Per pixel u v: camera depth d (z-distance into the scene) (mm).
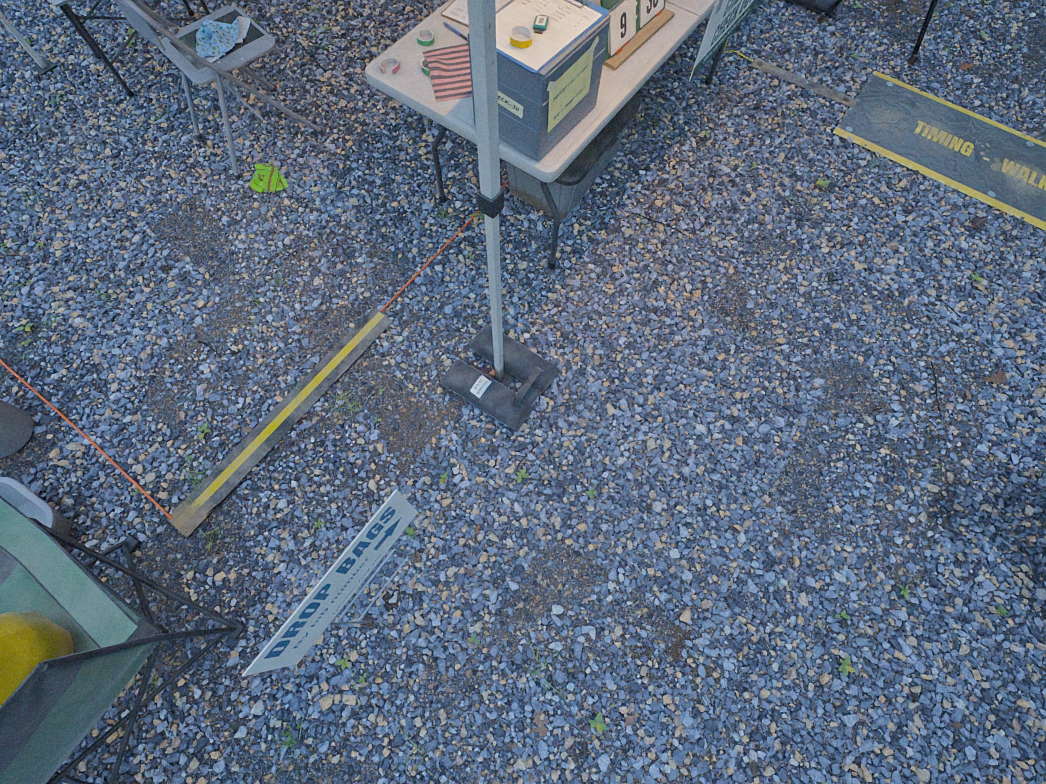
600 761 1614
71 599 1209
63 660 959
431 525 1892
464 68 1764
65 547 1853
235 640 1743
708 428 2044
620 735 1642
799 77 2826
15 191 2505
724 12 2082
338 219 2440
